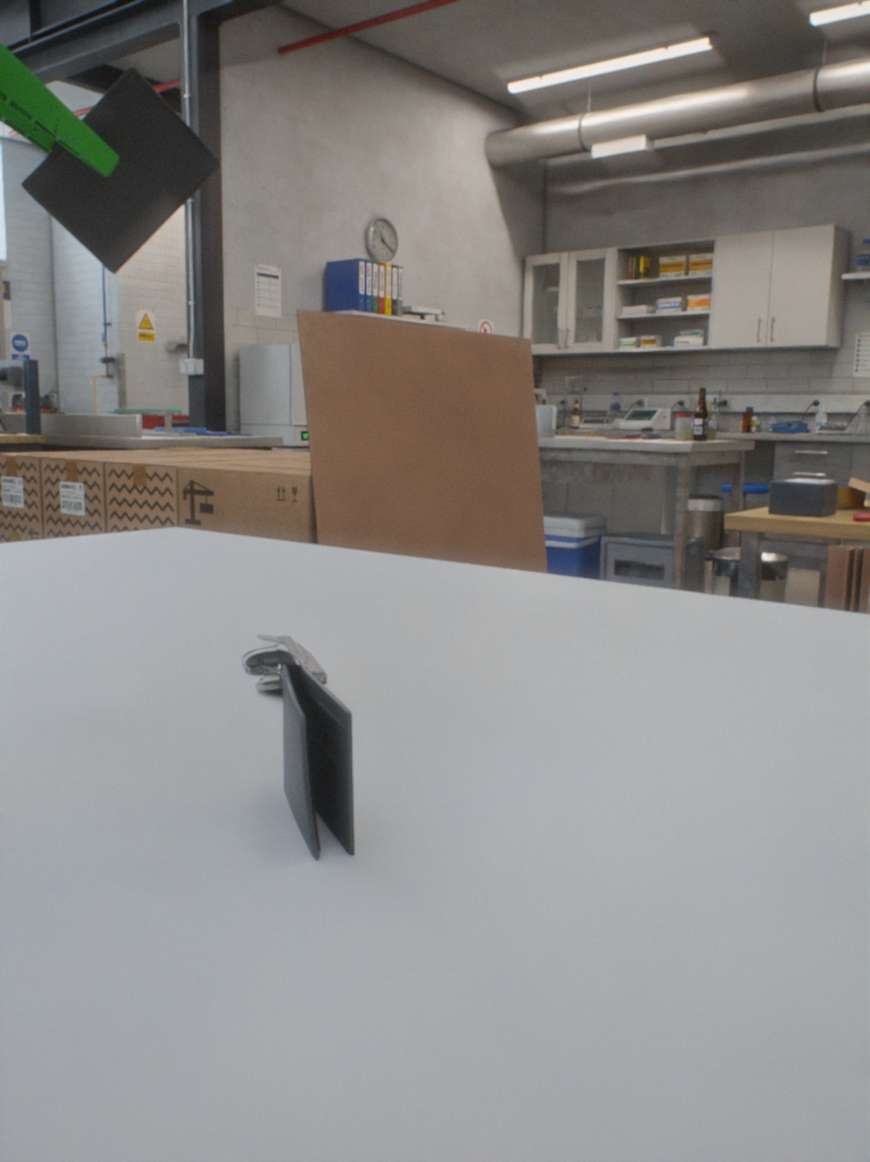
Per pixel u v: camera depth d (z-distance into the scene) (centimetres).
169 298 908.9
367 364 198.5
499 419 234.1
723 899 45.4
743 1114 31.3
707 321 745.1
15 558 147.0
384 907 44.2
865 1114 31.4
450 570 141.6
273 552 157.4
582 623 106.2
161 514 216.3
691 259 730.1
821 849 50.8
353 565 145.0
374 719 71.5
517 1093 32.1
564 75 679.6
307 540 188.7
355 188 649.1
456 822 53.5
